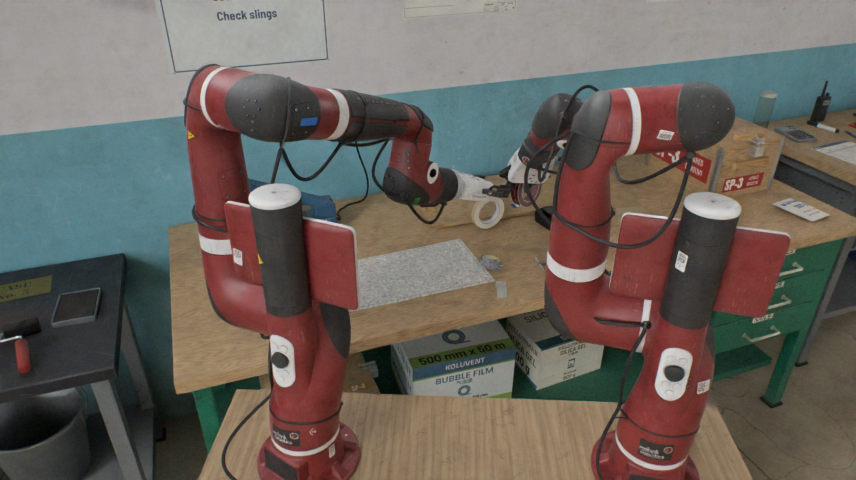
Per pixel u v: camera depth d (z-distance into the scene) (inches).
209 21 72.57
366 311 65.40
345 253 39.96
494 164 96.00
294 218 38.94
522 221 82.72
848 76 114.07
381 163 89.13
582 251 42.09
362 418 54.72
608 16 90.79
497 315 66.32
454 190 56.03
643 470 46.41
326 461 48.30
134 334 84.70
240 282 46.83
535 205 47.39
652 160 97.45
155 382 93.16
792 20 103.24
